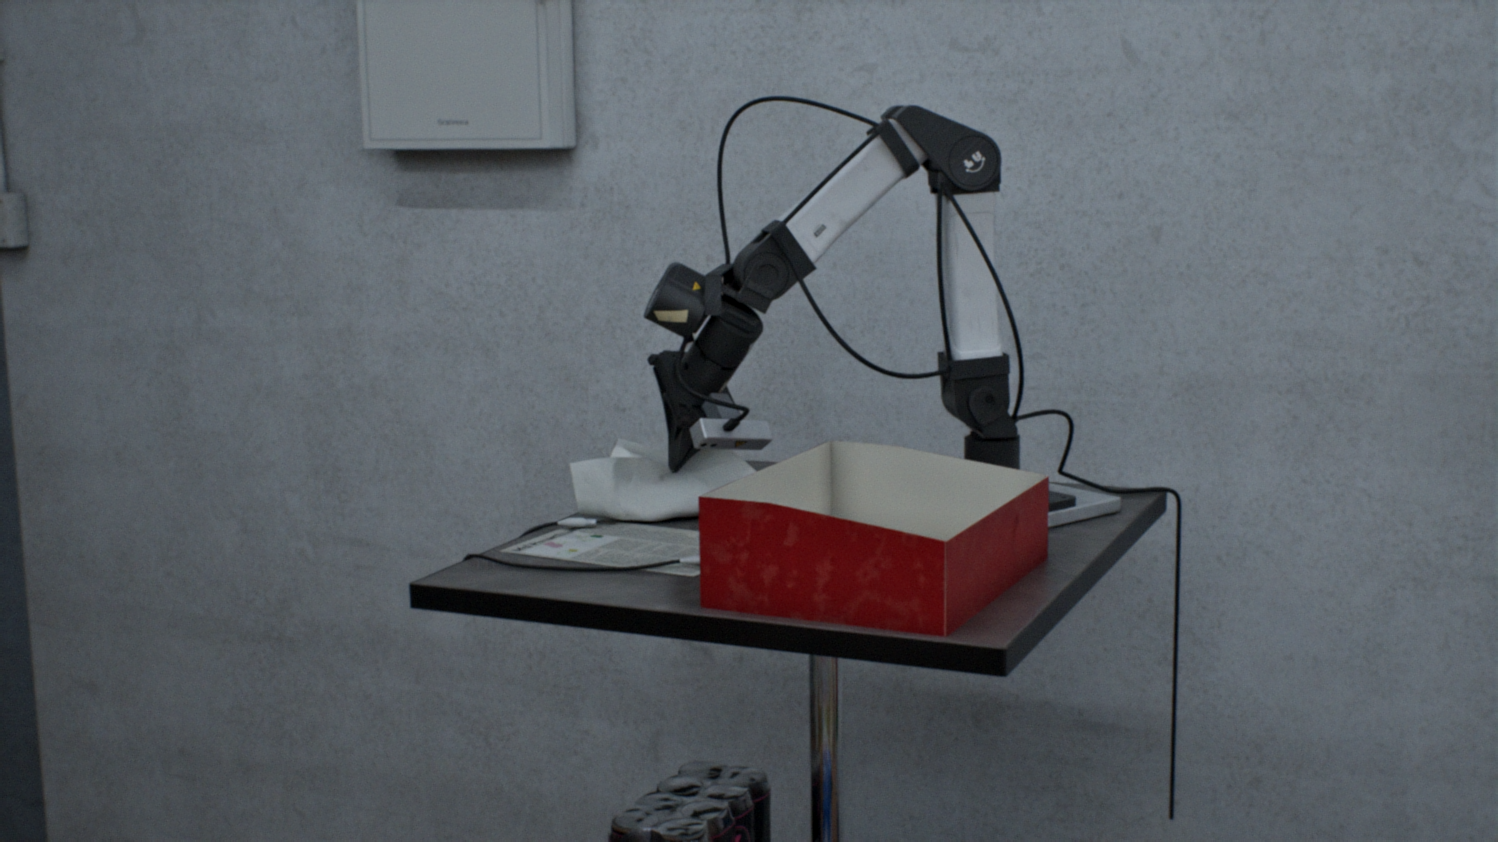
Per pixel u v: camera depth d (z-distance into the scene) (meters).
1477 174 2.126
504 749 2.822
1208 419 2.299
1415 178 2.154
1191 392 2.302
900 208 2.419
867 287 2.456
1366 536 2.243
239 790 3.057
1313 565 2.275
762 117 2.479
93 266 3.003
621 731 2.730
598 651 2.723
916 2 2.366
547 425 2.696
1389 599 2.244
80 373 3.052
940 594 1.557
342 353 2.827
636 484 2.022
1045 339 2.368
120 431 3.036
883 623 1.585
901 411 2.465
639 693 2.706
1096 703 2.419
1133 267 2.306
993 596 1.674
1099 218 2.314
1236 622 2.326
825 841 1.995
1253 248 2.242
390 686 2.893
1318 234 2.209
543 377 2.686
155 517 3.036
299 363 2.863
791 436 2.538
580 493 1.979
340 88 2.749
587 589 1.733
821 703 1.969
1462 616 2.212
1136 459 2.344
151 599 3.068
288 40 2.774
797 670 2.593
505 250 2.677
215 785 3.077
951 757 2.517
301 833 3.017
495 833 2.855
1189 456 2.316
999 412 1.979
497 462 2.743
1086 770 2.440
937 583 1.557
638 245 2.587
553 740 2.782
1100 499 2.016
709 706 2.661
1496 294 2.138
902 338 2.448
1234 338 2.269
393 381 2.796
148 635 3.084
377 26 2.615
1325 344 2.226
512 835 2.842
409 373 2.782
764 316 2.525
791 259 1.884
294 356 2.865
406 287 2.759
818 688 1.967
